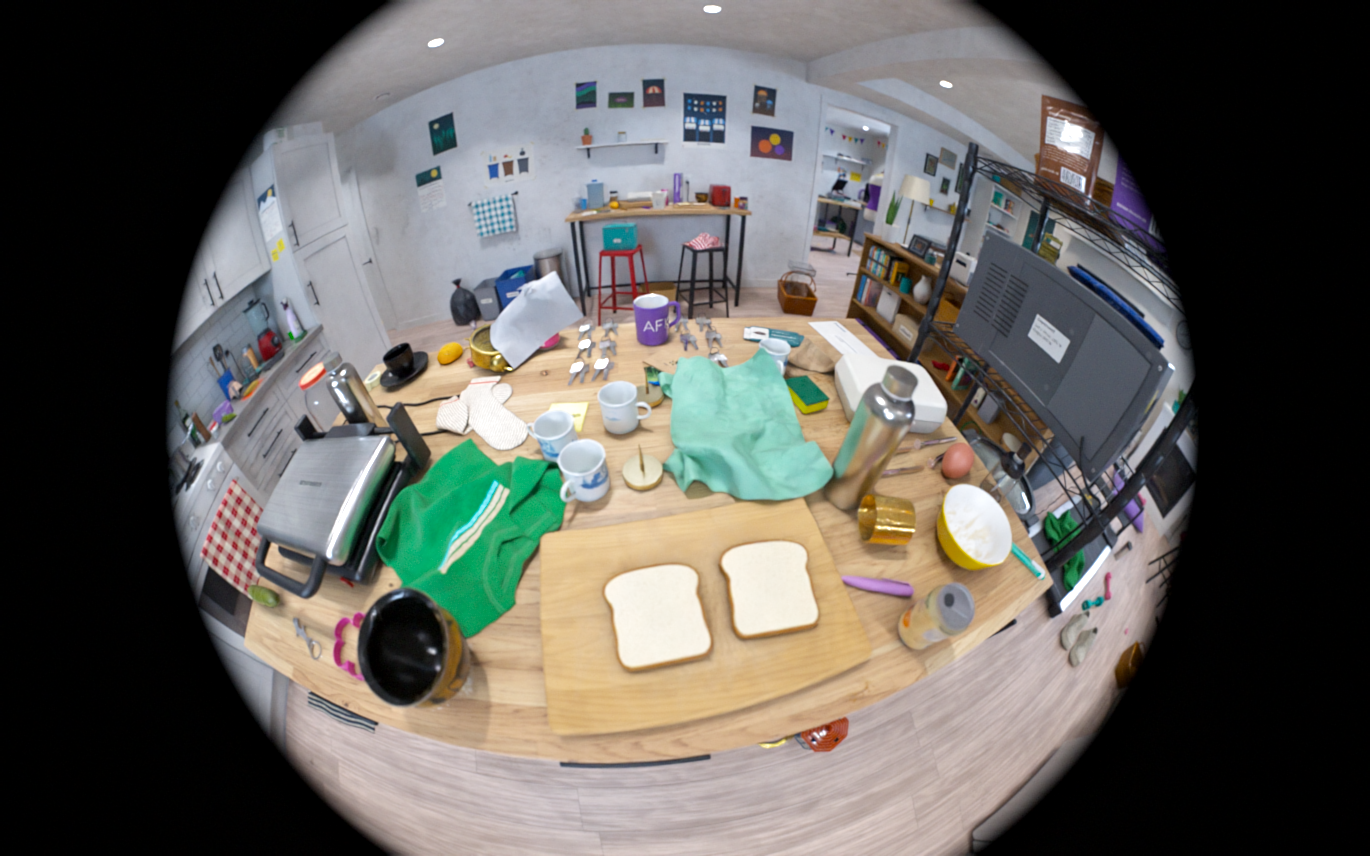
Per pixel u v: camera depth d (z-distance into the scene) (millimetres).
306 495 310
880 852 378
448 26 648
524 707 267
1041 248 384
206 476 391
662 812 625
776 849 488
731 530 421
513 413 605
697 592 349
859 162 5078
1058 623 840
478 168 2167
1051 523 1147
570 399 639
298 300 1044
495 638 322
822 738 718
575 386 669
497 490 465
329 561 265
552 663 293
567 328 2762
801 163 2566
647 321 734
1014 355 467
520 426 577
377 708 212
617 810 621
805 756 754
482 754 695
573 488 455
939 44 632
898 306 2115
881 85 1602
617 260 3097
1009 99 841
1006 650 858
